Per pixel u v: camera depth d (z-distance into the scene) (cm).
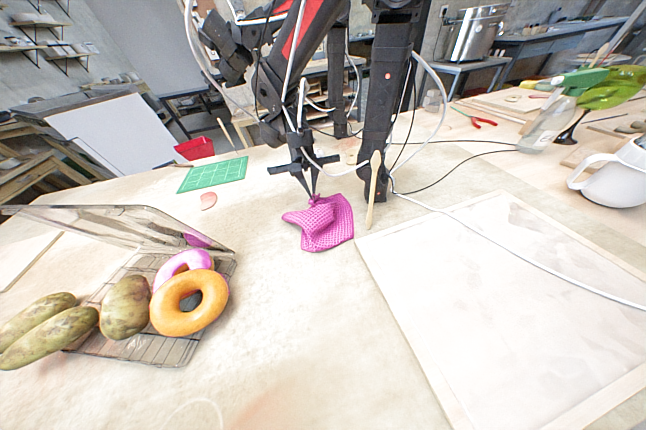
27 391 26.7
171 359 27.5
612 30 253.7
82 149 146.5
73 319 27.4
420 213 42.5
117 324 25.9
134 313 27.6
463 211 40.1
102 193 64.3
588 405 19.7
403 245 35.7
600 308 25.5
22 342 25.6
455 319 26.4
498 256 32.2
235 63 49.7
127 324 26.5
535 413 19.7
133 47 199.5
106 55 329.1
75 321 27.5
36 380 27.5
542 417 19.4
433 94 224.4
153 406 24.1
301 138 29.5
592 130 59.4
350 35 449.4
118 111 154.6
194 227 47.2
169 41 204.6
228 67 51.2
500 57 183.1
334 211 44.7
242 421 22.3
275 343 27.6
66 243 48.1
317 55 163.0
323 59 158.1
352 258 36.2
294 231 42.7
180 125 263.6
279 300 32.0
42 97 220.5
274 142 40.7
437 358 23.6
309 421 21.8
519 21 210.0
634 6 238.0
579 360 22.1
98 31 327.1
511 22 208.4
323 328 28.3
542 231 34.7
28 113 128.7
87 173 218.1
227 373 25.7
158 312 24.4
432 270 31.7
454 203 43.5
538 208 39.9
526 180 46.5
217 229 45.8
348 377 24.1
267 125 37.7
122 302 27.2
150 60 210.0
